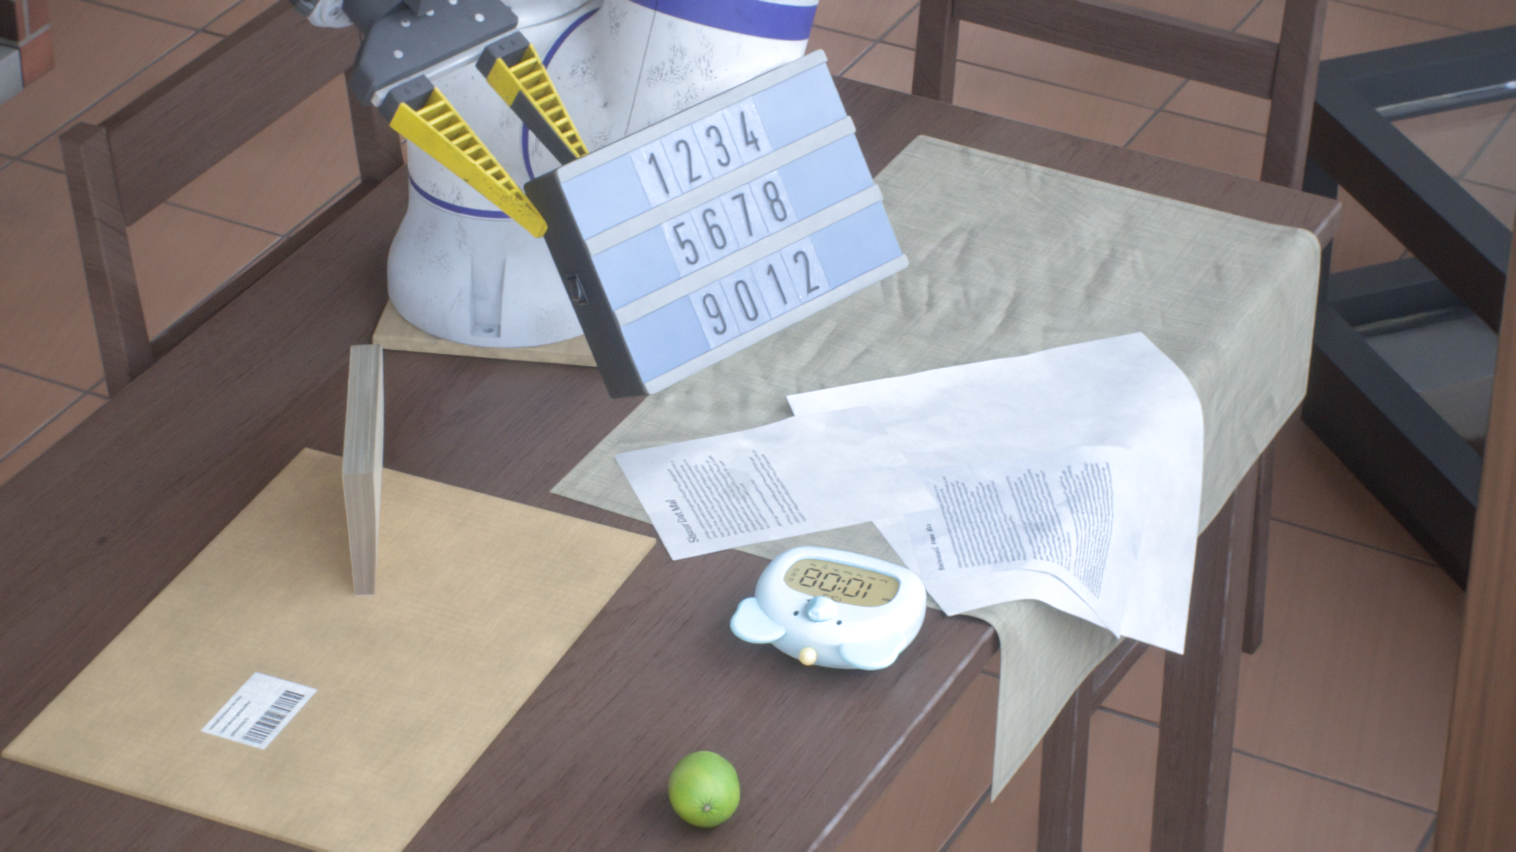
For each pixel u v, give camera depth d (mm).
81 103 5062
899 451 2999
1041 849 3720
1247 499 3457
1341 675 4027
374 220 3300
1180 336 3145
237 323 3158
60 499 2942
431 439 3015
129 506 2935
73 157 3108
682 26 2891
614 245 2387
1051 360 3111
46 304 4636
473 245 3077
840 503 2940
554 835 2607
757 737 2699
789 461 2988
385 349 3125
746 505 2937
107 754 2673
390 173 3483
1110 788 3867
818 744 2693
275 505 2930
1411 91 4234
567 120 2464
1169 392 3069
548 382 3085
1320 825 3819
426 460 2990
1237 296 3194
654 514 2927
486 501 2936
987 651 2809
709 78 2899
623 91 2918
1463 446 4092
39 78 5120
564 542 2891
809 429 3023
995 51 5198
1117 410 3044
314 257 3247
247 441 3011
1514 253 2921
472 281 3091
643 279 2398
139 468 2978
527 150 2982
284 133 4996
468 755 2674
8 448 4373
